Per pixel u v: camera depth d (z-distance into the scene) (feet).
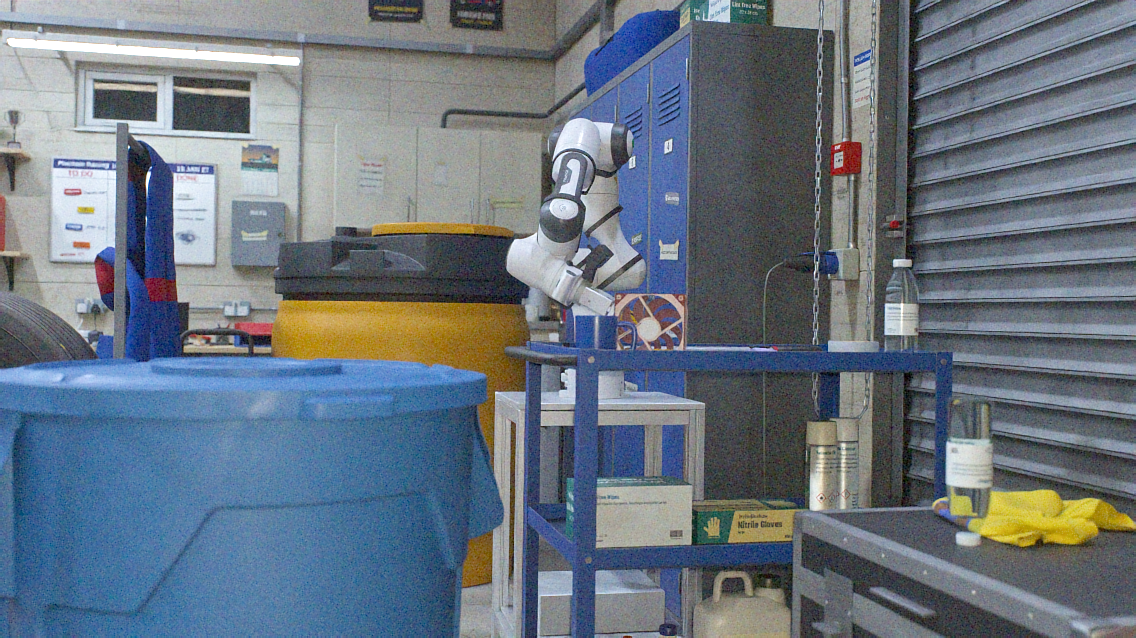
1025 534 5.487
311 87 22.193
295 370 5.082
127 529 4.346
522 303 23.122
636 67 12.428
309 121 22.181
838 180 10.873
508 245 13.204
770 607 7.346
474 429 5.856
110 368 5.538
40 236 21.090
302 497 4.447
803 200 10.930
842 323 10.746
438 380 5.002
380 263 12.469
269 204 21.730
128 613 4.366
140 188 13.312
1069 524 5.468
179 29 21.467
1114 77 7.599
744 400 10.801
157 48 20.024
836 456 7.713
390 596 4.776
